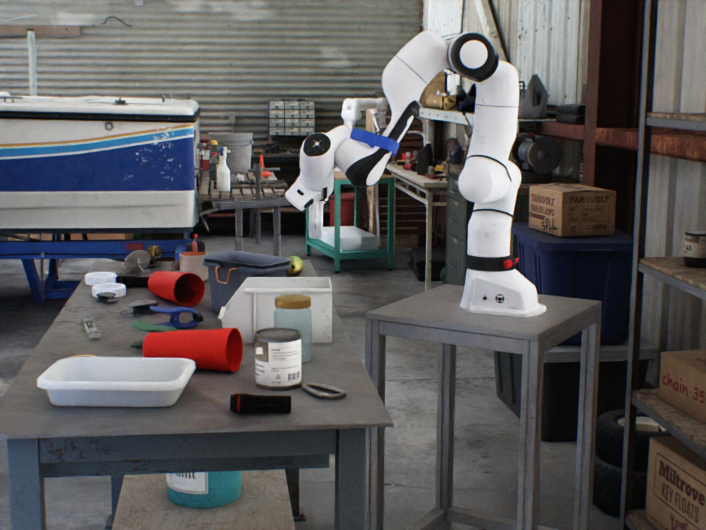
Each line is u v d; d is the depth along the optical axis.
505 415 4.631
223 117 10.176
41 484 1.821
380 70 10.271
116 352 2.271
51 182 5.874
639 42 4.953
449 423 3.206
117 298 2.836
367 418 1.833
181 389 1.949
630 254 4.205
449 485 3.258
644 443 3.473
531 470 2.606
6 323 6.341
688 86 4.479
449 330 2.669
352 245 8.173
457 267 6.606
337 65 10.207
